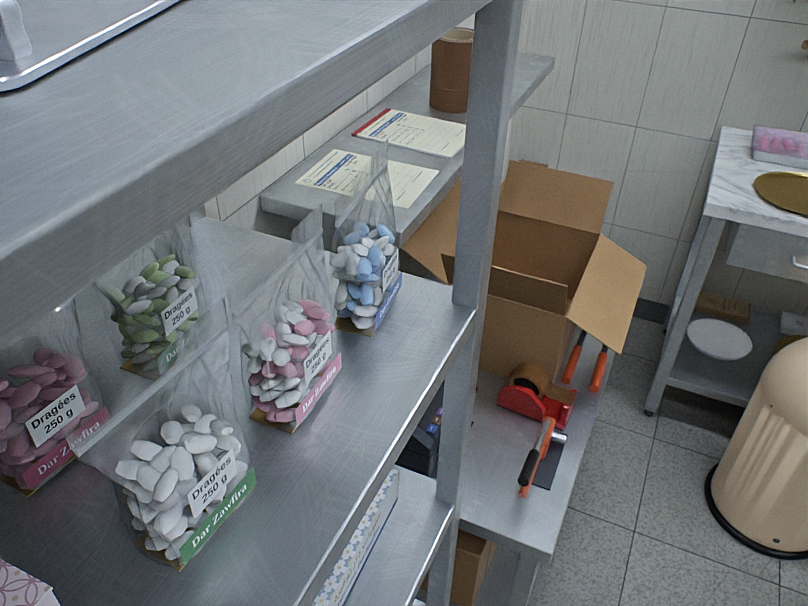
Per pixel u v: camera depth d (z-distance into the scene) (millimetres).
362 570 937
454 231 1762
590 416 1622
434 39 445
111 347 723
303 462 608
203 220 933
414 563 947
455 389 880
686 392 2471
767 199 1849
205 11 387
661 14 2146
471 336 816
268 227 1174
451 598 1684
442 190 1162
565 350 1763
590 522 2026
